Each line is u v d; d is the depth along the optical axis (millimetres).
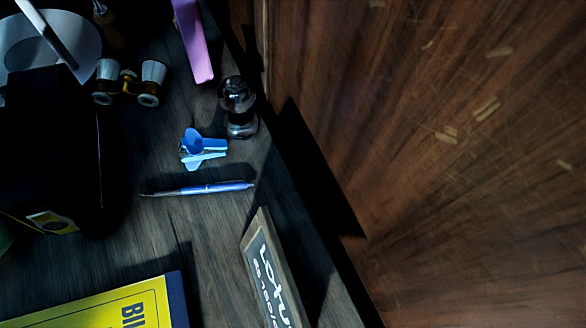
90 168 359
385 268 314
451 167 178
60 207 299
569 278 136
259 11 369
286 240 403
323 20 251
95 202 350
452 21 144
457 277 210
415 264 255
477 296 197
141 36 529
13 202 281
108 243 390
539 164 130
